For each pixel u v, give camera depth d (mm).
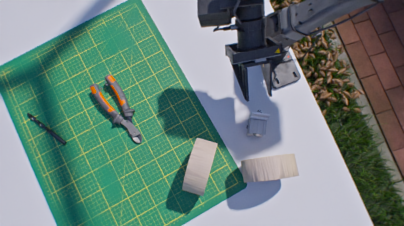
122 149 723
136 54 772
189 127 730
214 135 724
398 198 1456
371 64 1601
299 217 683
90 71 766
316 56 1617
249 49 563
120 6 802
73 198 703
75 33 789
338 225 677
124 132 732
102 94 753
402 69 1590
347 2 502
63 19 802
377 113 1548
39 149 729
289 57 751
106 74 764
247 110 737
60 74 767
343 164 704
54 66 772
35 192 711
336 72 1595
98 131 734
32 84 764
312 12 552
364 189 1424
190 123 731
